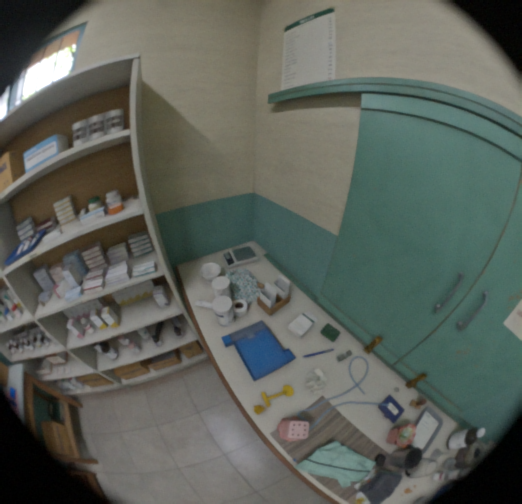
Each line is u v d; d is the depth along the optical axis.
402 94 0.230
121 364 0.683
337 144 0.500
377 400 0.370
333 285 0.669
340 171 0.531
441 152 0.226
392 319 0.458
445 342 0.283
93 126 0.307
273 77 0.582
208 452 0.551
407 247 0.380
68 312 0.503
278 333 0.651
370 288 0.519
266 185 0.922
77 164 0.386
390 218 0.405
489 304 0.167
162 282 0.951
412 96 0.214
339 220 0.603
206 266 0.895
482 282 0.191
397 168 0.342
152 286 0.845
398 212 0.379
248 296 0.801
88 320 0.594
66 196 0.401
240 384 0.463
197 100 0.595
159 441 0.515
